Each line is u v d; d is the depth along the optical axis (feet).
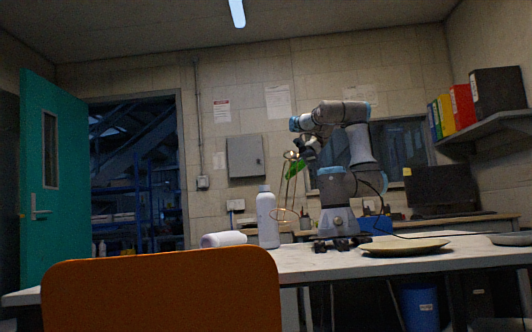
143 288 2.249
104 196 18.026
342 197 3.764
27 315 2.524
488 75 7.776
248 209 10.506
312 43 11.040
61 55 10.902
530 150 7.746
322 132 4.871
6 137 9.060
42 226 8.515
